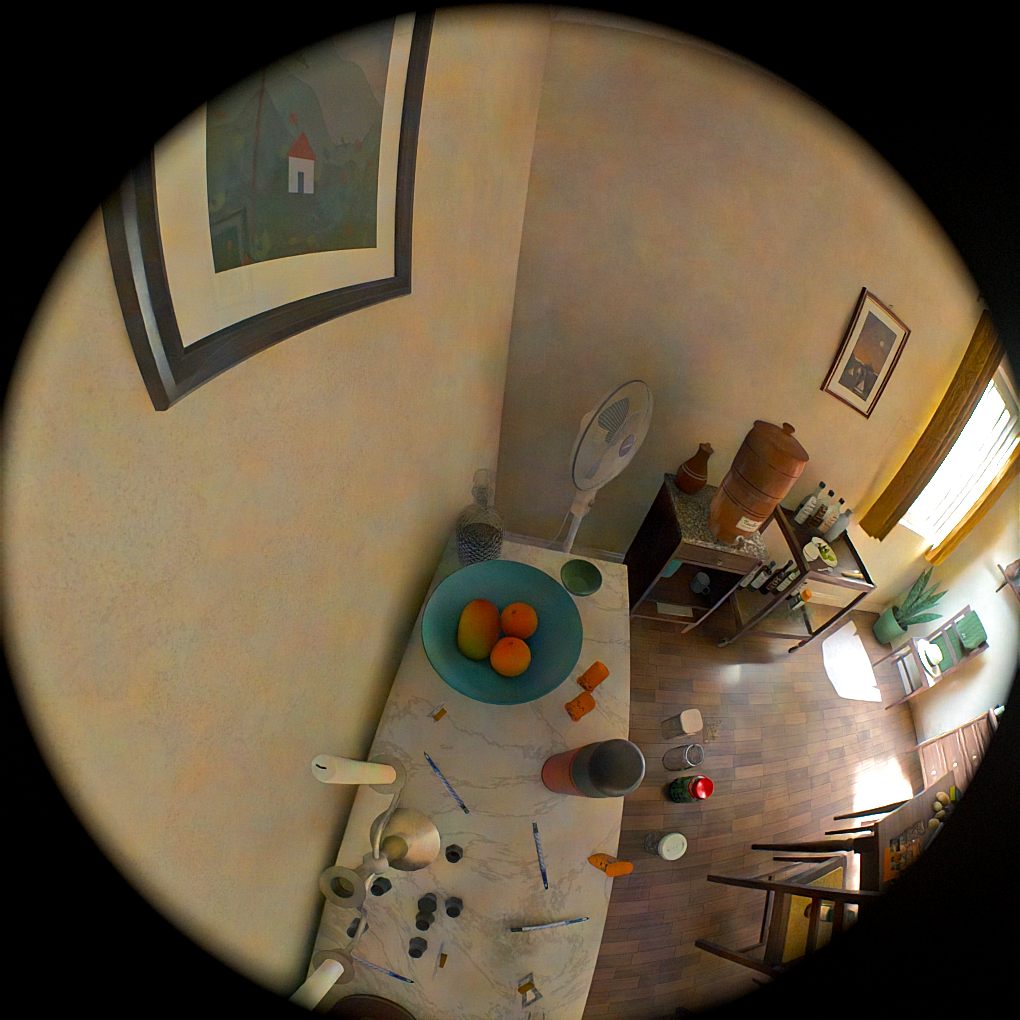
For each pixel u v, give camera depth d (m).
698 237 0.696
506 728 0.519
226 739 0.167
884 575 1.482
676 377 1.095
